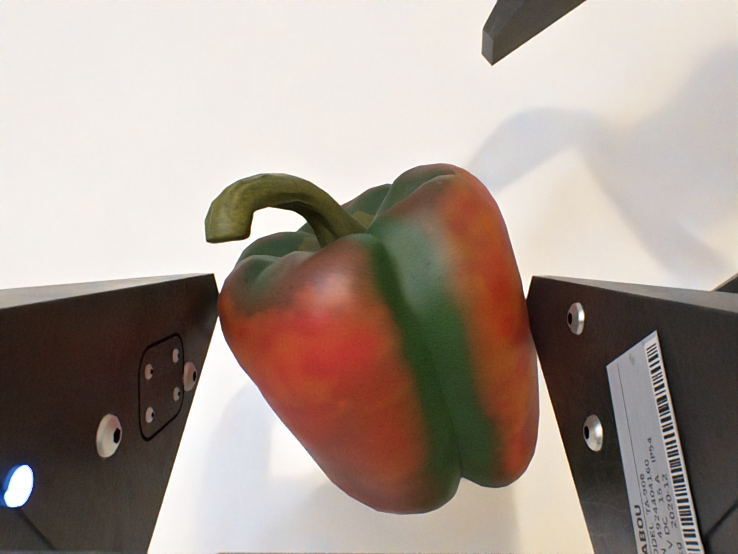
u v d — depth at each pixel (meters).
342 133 0.310
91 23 0.327
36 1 0.331
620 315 0.089
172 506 0.255
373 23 0.331
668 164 0.309
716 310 0.064
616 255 0.293
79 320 0.075
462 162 0.306
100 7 0.331
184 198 0.297
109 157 0.303
